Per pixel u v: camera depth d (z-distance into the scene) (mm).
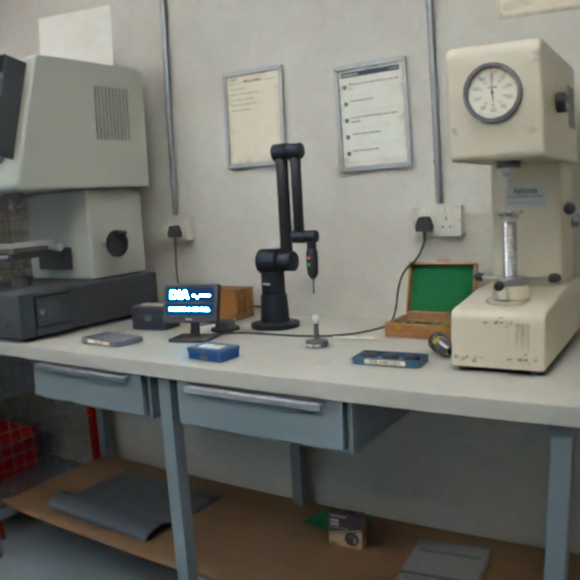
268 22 2143
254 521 2154
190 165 2399
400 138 1949
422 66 1890
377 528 2057
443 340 1535
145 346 1850
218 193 2348
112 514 2156
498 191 1589
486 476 1955
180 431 1719
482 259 1877
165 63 2370
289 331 1956
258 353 1691
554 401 1160
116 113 2247
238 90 2232
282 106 2144
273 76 2151
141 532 2056
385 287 2053
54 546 2409
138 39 2454
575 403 1139
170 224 2431
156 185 2500
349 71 2005
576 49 1656
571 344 1578
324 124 2087
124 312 2309
